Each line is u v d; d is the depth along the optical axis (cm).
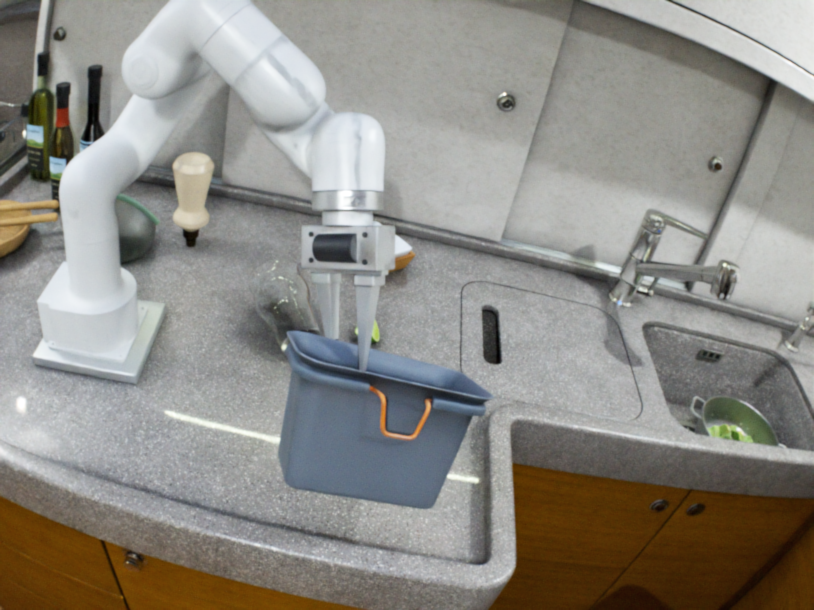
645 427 92.5
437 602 67.7
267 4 106.4
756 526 105.3
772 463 92.2
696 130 115.2
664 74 109.5
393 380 58.6
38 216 98.3
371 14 106.7
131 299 82.7
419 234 130.9
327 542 66.3
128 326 83.9
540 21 104.7
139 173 80.1
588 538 108.0
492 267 127.9
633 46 107.2
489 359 132.2
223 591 74.4
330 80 114.7
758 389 131.1
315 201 65.4
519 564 114.2
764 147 112.1
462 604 67.7
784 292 132.6
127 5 108.3
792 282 130.7
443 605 68.1
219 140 125.6
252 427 81.3
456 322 109.9
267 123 63.8
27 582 88.8
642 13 84.8
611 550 110.2
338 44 110.5
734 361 128.3
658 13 84.3
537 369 103.9
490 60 110.1
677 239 130.0
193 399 82.8
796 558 104.4
